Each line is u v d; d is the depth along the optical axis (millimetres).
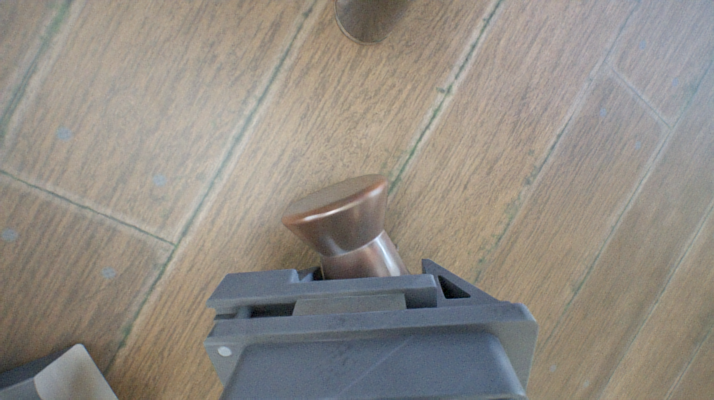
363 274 135
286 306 109
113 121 146
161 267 162
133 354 166
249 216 169
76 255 151
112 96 144
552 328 238
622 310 254
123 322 162
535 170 210
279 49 158
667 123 232
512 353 87
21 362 153
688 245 261
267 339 88
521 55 193
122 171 150
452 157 193
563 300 236
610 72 212
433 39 177
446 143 190
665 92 227
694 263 267
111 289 158
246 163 164
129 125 148
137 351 166
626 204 236
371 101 175
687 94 233
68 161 144
